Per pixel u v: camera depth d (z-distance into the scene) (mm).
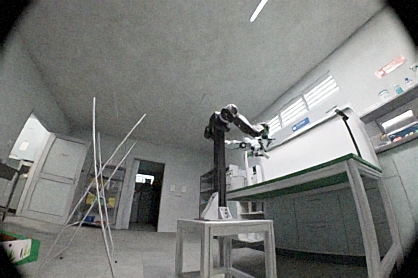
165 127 3996
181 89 2783
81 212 3256
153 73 2438
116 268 1013
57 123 3165
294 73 2344
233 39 1907
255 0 1440
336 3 1304
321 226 1188
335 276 787
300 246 1316
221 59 2204
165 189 4449
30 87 2030
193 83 2651
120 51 2026
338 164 585
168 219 4118
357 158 551
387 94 1107
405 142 722
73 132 3924
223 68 2353
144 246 1958
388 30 1149
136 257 1397
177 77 2528
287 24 1650
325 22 1537
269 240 680
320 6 1380
